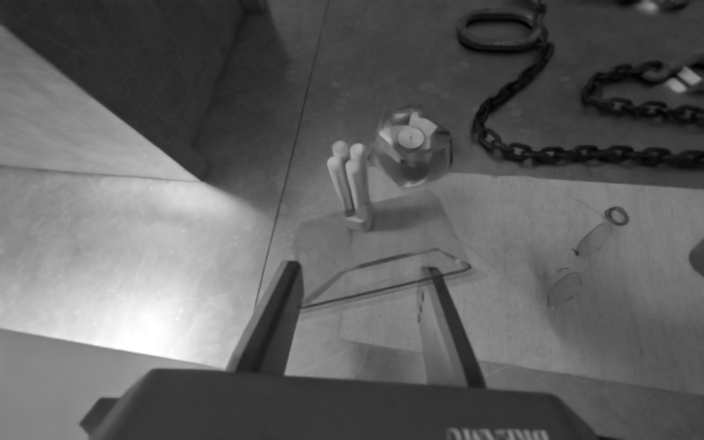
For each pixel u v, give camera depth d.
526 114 0.416
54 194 0.446
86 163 0.416
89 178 0.451
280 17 0.548
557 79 0.433
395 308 0.335
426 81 0.456
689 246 0.329
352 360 0.321
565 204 0.361
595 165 0.377
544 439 0.052
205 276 0.373
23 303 0.384
